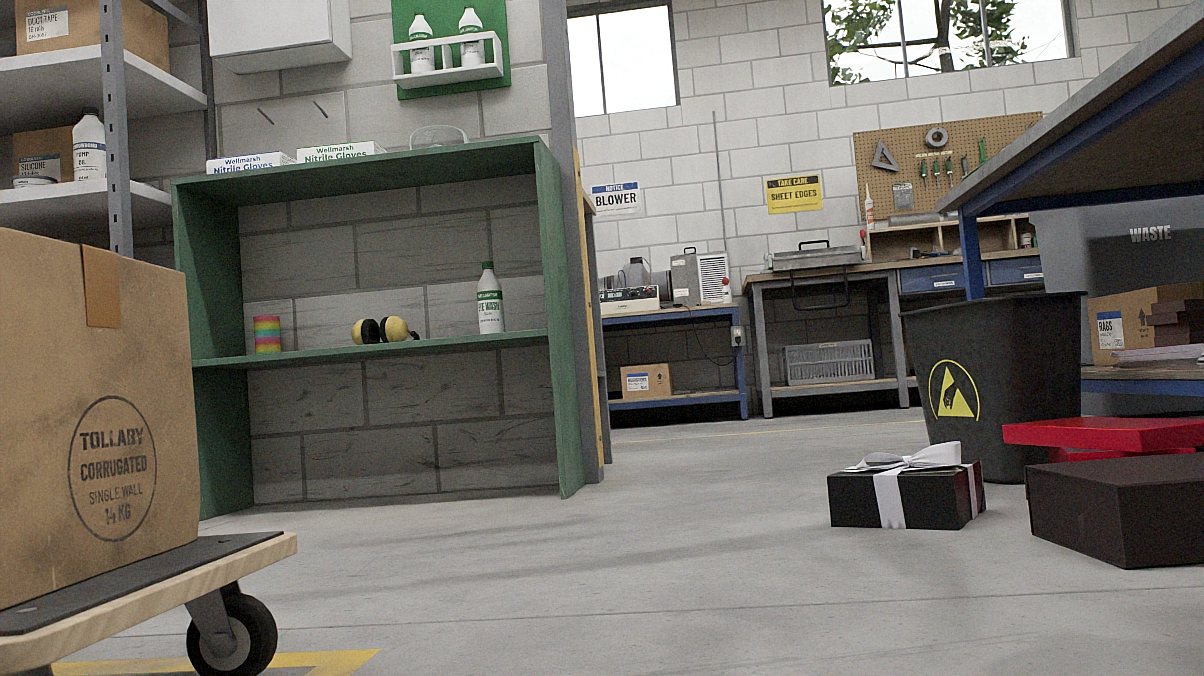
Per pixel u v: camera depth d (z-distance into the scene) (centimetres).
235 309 247.0
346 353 215.8
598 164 592.2
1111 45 551.8
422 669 84.3
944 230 556.1
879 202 564.2
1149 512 100.4
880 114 568.7
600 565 126.7
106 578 69.9
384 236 247.3
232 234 248.9
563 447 207.4
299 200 251.3
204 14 254.6
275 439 248.7
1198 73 148.4
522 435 239.1
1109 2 553.1
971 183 250.9
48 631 54.7
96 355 73.1
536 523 172.3
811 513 157.6
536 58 244.0
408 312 245.3
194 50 258.1
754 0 583.5
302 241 250.6
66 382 68.9
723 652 82.0
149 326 81.8
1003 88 559.2
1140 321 223.8
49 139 241.8
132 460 76.6
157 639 104.3
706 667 78.2
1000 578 101.0
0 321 62.6
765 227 574.8
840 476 141.7
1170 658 71.1
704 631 89.3
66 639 55.8
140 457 78.2
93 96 238.4
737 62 583.1
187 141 257.0
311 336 248.7
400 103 248.7
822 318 567.1
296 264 250.5
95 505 71.3
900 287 490.6
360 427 245.5
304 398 248.1
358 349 215.3
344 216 249.3
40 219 234.4
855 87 571.6
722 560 123.3
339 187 240.0
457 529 172.8
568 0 600.9
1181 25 139.0
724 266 539.2
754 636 86.3
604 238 588.9
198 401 225.3
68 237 259.0
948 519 131.8
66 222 240.1
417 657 88.4
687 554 129.6
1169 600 87.1
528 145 214.1
